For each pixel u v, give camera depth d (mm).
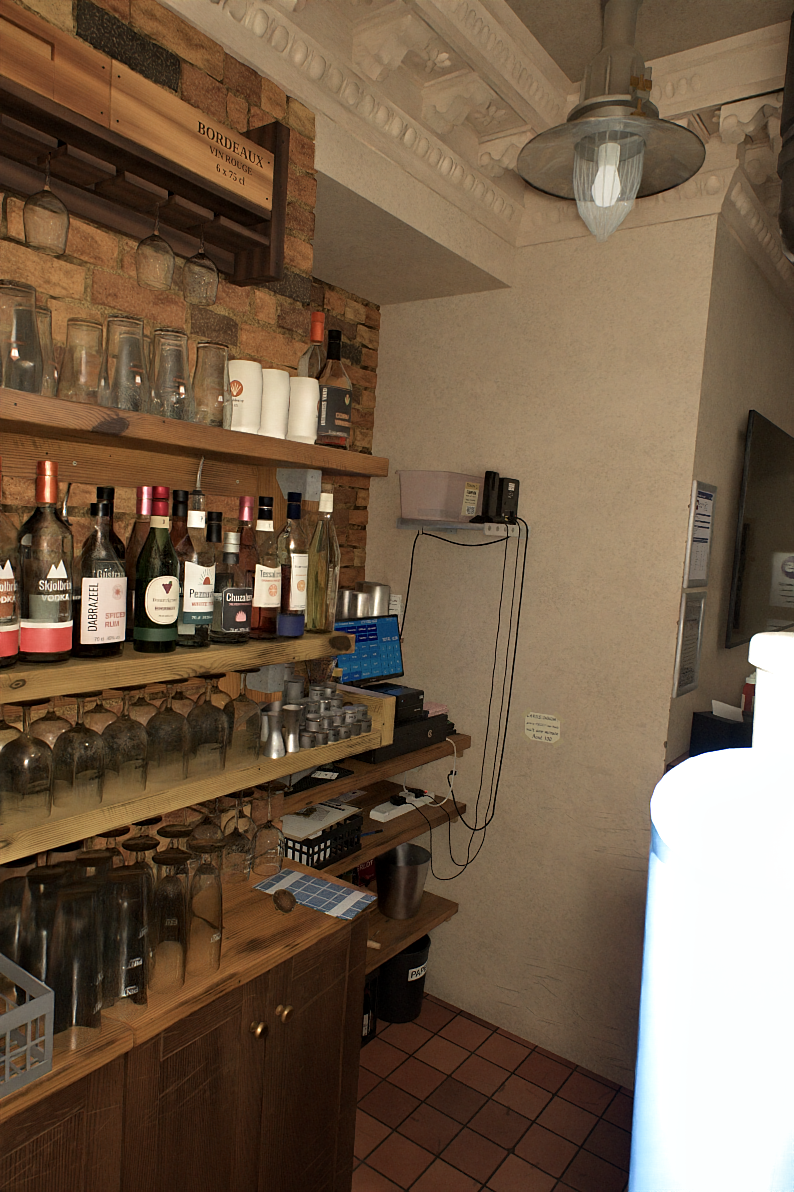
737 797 183
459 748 2811
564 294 2615
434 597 2956
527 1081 2579
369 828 2599
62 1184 1283
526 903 2772
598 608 2581
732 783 188
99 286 1490
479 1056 2686
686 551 2428
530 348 2693
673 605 2439
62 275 1426
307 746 1770
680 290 2396
